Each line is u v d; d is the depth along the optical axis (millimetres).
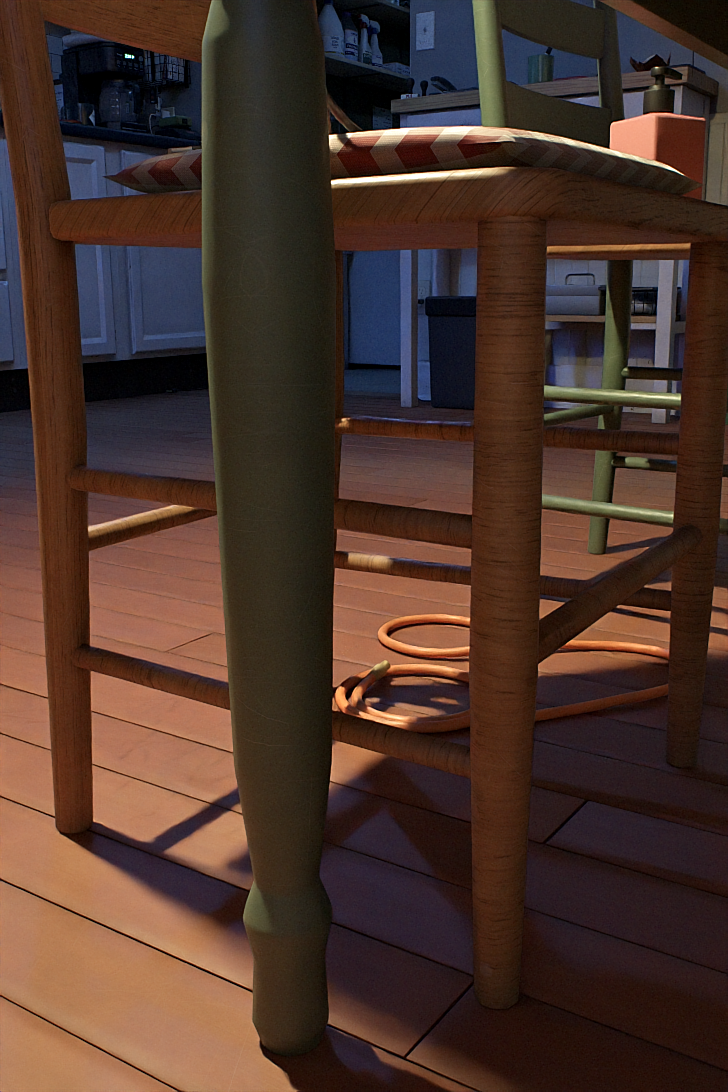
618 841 798
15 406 3586
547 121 1388
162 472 2387
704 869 759
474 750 583
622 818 832
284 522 501
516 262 516
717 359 834
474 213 517
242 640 520
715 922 696
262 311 477
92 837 810
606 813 841
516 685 563
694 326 834
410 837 807
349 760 939
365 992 630
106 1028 601
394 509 595
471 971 649
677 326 3139
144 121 4301
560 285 3260
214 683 704
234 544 510
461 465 2444
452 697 1079
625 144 1239
